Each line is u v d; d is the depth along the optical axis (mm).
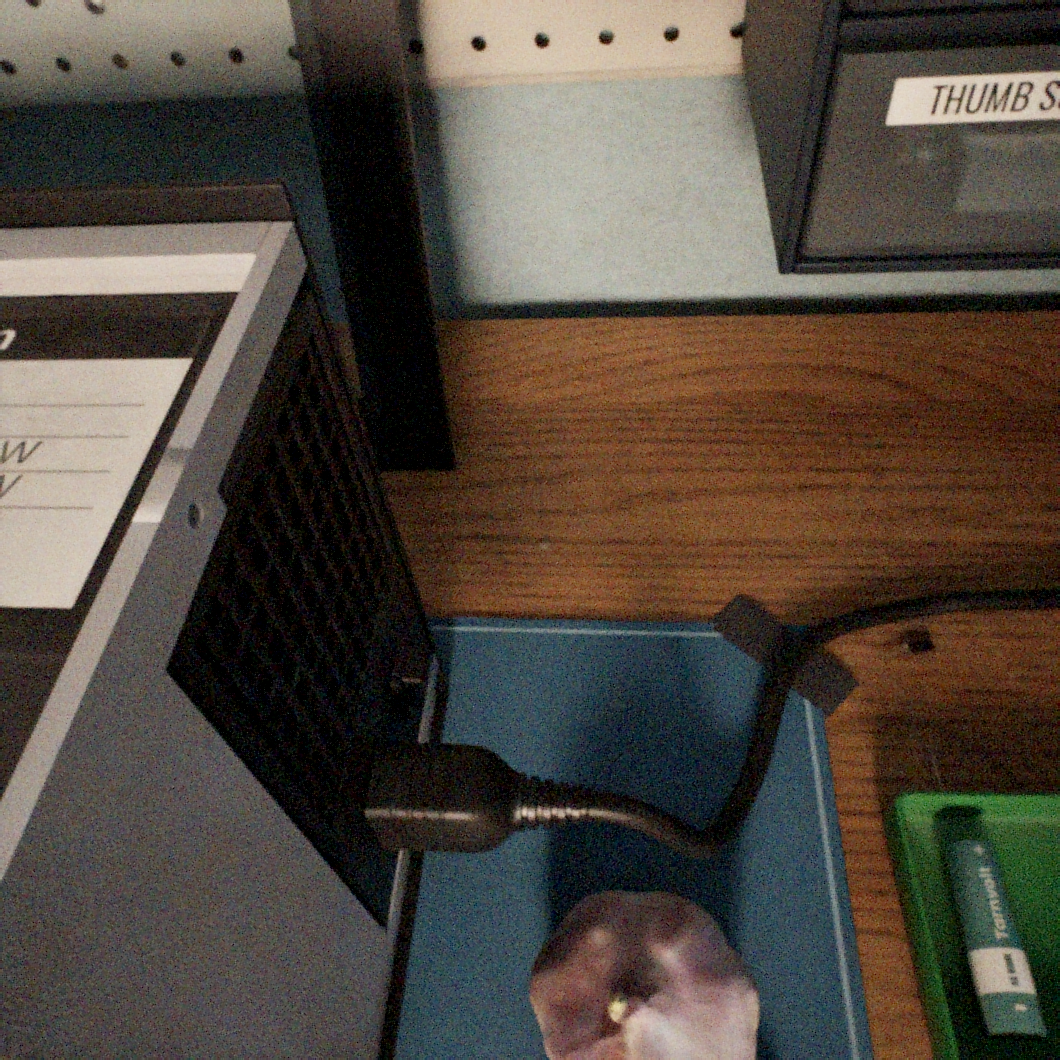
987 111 208
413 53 351
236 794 140
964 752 284
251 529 147
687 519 354
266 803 152
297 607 168
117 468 143
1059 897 252
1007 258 239
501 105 388
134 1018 111
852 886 261
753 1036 216
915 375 397
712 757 287
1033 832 264
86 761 101
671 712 299
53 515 138
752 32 306
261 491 153
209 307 170
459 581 343
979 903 239
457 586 342
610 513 359
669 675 308
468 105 389
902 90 206
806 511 352
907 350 408
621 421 393
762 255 439
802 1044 234
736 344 420
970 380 392
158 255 156
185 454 124
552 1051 215
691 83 375
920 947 238
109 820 105
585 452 382
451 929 260
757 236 431
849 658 309
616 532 353
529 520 360
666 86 377
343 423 195
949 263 241
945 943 247
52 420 152
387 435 379
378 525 223
